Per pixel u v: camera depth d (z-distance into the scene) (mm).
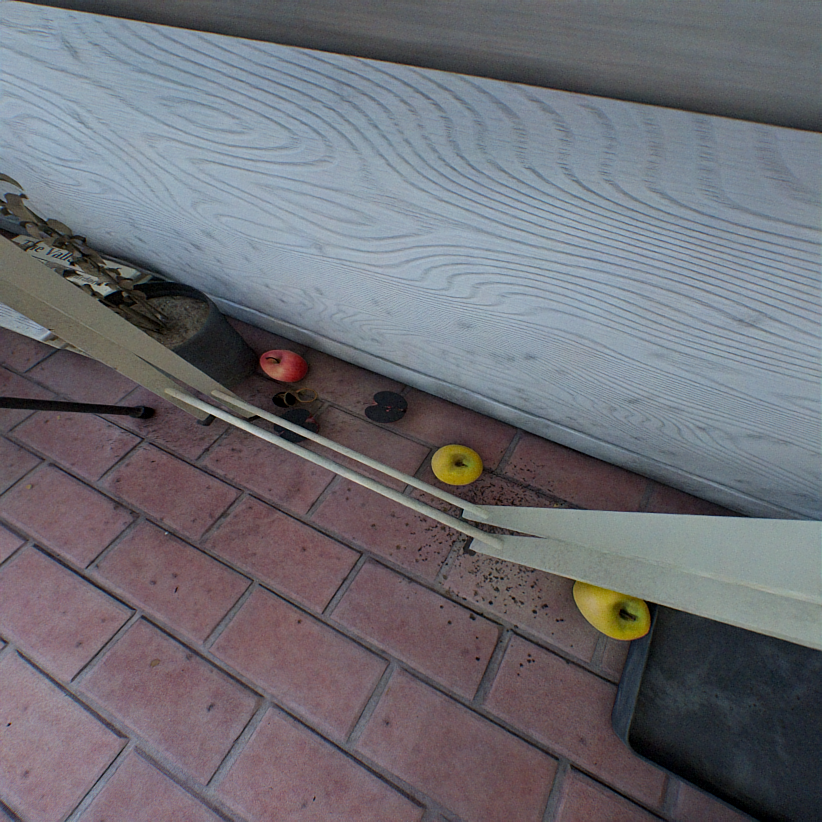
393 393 412
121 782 268
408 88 106
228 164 179
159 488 385
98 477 393
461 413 432
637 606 277
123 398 448
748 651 305
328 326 371
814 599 59
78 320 183
